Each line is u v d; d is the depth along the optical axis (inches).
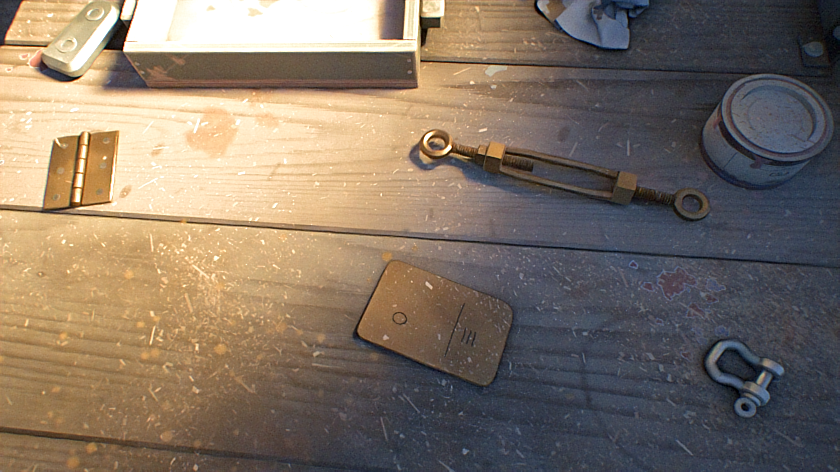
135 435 17.00
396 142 20.50
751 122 18.00
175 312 18.46
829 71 20.55
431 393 16.99
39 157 21.18
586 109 20.56
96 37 22.42
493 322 17.45
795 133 17.76
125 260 19.30
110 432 17.08
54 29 23.61
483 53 21.78
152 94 22.02
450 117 20.78
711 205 18.77
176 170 20.60
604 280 18.02
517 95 20.98
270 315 18.23
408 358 17.37
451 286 17.98
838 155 19.25
